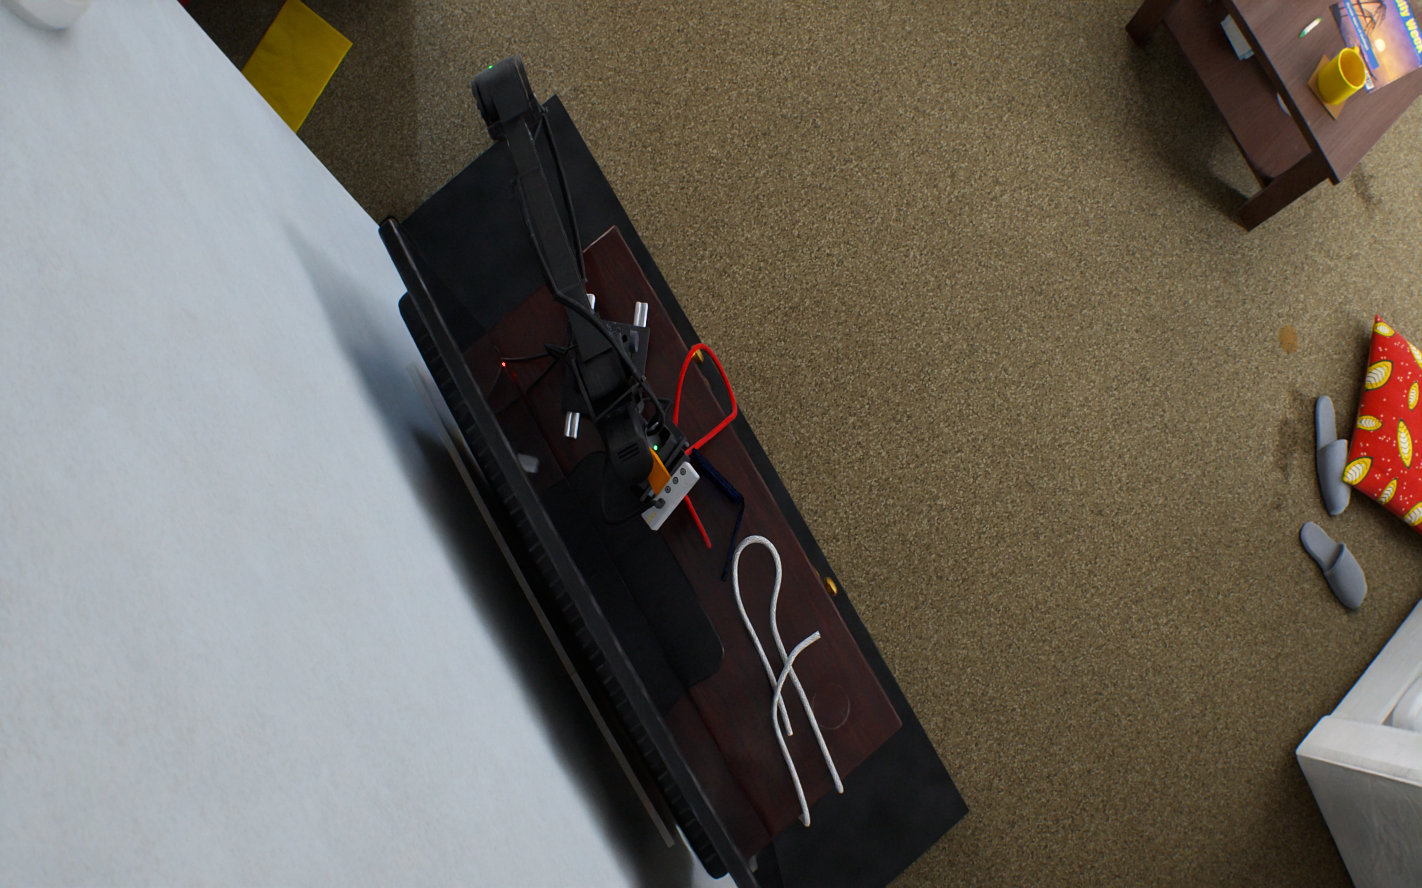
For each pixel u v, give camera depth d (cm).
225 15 243.4
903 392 232.0
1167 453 230.3
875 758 219.5
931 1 242.4
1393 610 225.7
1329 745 203.7
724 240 235.8
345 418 101.1
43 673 33.2
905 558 228.0
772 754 163.1
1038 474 229.9
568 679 144.1
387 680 72.8
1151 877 219.6
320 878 46.8
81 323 50.9
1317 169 198.8
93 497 43.8
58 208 54.2
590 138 238.6
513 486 112.1
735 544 166.8
